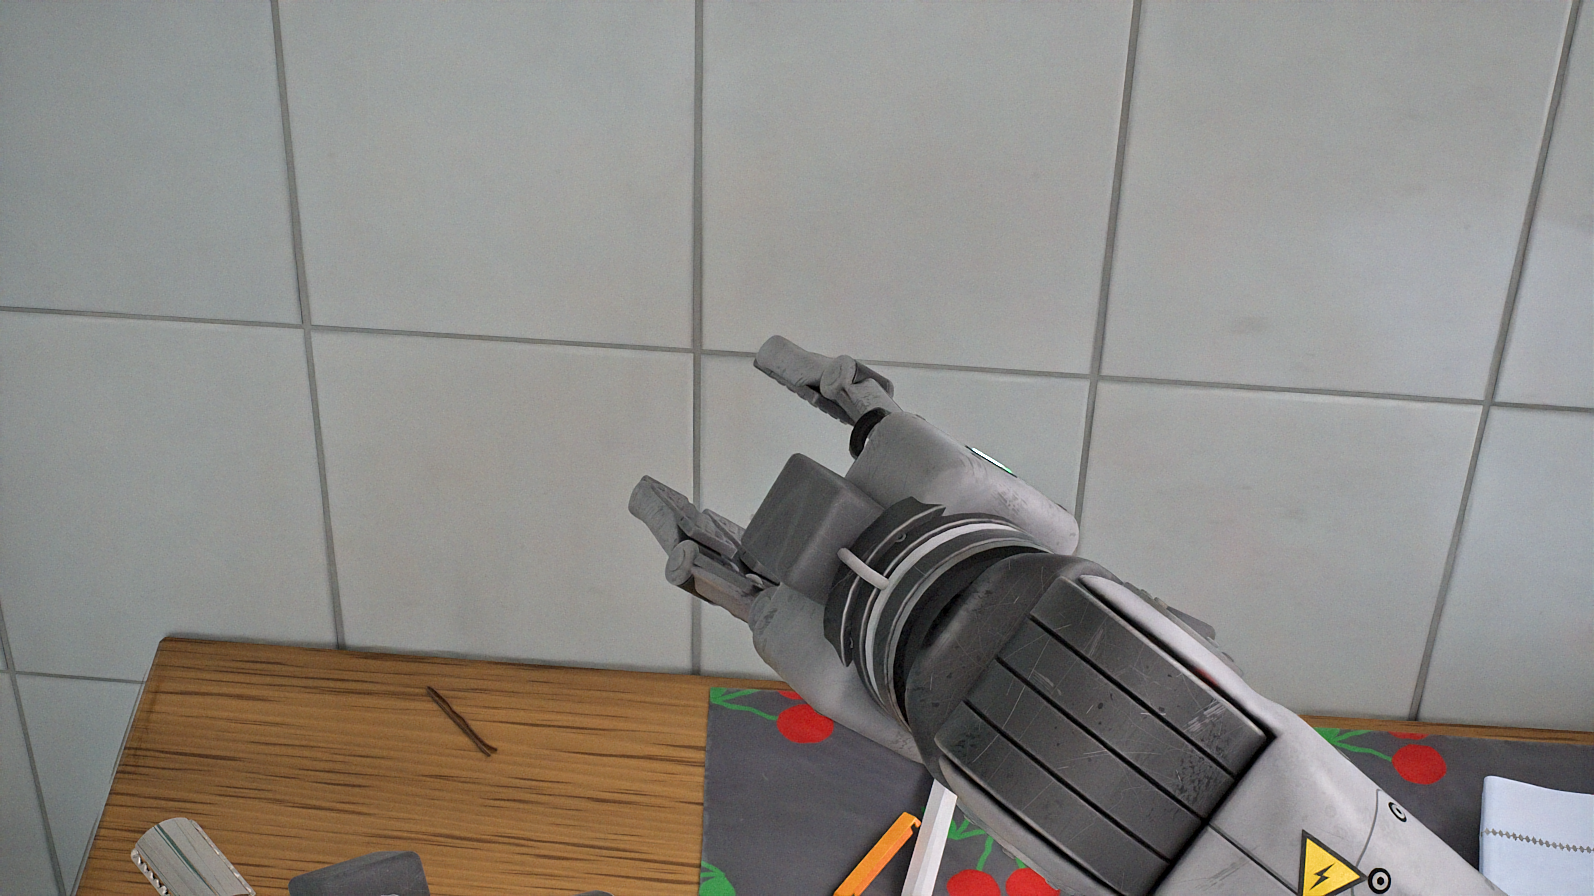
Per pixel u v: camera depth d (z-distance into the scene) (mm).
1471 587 1126
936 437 790
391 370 1089
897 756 1145
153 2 987
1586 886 1070
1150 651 681
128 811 1108
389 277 1060
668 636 1171
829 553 775
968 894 1089
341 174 1031
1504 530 1105
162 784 1119
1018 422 1086
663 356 1076
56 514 1150
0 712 1231
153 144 1027
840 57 985
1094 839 681
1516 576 1120
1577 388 1057
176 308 1076
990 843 1110
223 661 1175
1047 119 996
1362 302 1038
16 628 1195
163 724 1145
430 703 1160
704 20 979
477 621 1173
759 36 981
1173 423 1081
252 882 1082
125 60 1004
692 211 1032
